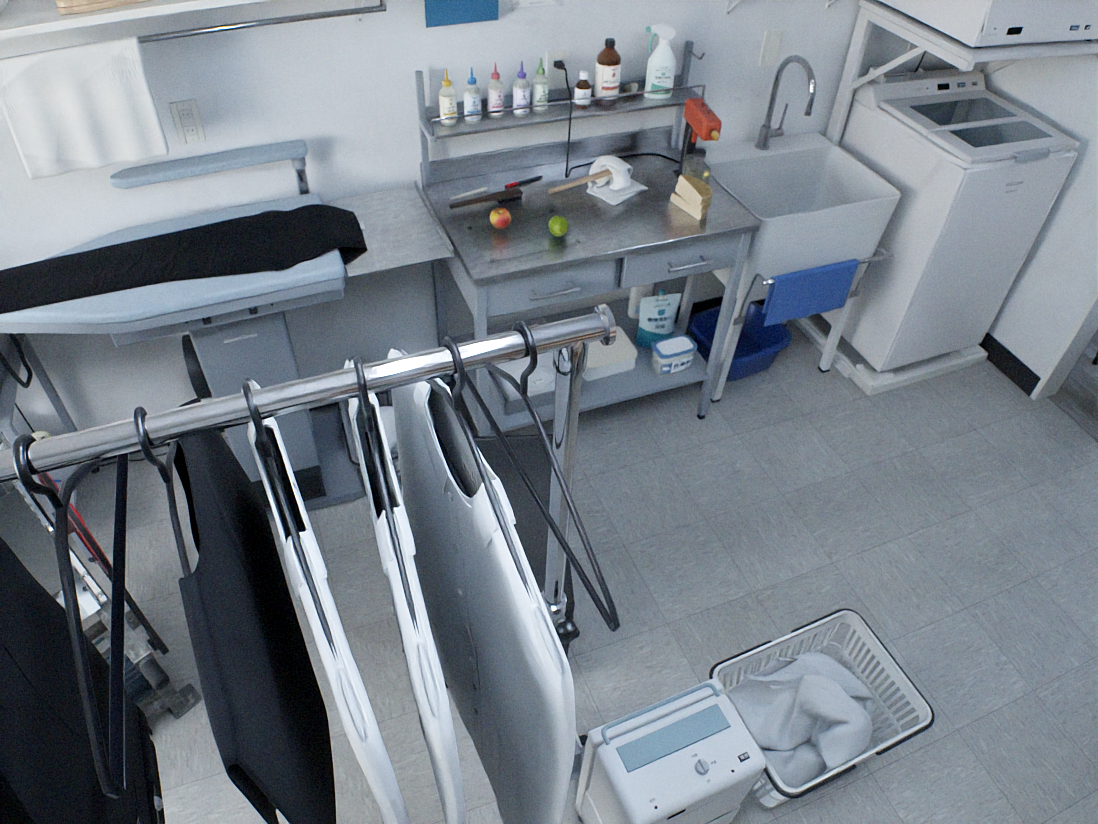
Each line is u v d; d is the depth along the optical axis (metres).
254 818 1.900
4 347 2.146
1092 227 2.694
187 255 2.006
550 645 0.660
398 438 1.065
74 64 1.701
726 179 2.760
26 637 0.776
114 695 0.644
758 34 2.553
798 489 2.745
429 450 0.838
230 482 0.914
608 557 2.517
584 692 2.185
